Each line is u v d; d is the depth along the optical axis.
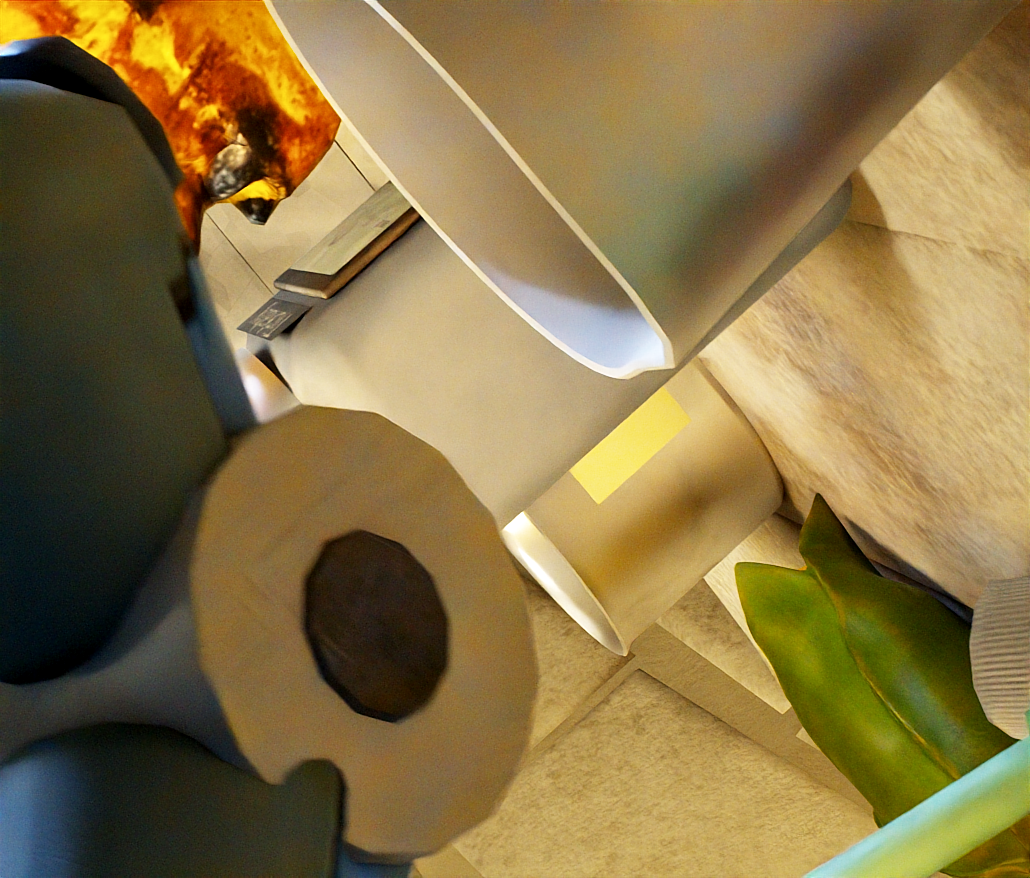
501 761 0.137
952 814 0.282
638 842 1.101
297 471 0.133
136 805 0.126
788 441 0.763
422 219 0.525
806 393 0.704
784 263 0.530
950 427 0.606
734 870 1.030
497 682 0.138
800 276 0.627
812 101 0.327
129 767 0.127
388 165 0.405
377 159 0.405
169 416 0.130
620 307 0.385
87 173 0.130
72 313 0.128
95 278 0.129
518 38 0.322
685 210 0.324
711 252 0.326
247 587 0.129
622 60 0.323
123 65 0.525
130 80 0.526
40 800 0.129
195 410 0.131
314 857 0.126
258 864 0.124
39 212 0.129
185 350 0.131
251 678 0.127
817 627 0.728
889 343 0.601
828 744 0.722
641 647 1.250
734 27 0.325
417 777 0.133
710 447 0.785
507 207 0.403
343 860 0.129
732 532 0.806
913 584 0.762
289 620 0.130
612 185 0.323
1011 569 0.651
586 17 0.323
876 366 0.627
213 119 0.540
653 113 0.324
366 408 0.518
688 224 0.324
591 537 0.782
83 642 0.132
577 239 0.398
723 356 0.756
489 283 0.401
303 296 0.551
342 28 0.395
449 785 0.134
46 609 0.131
